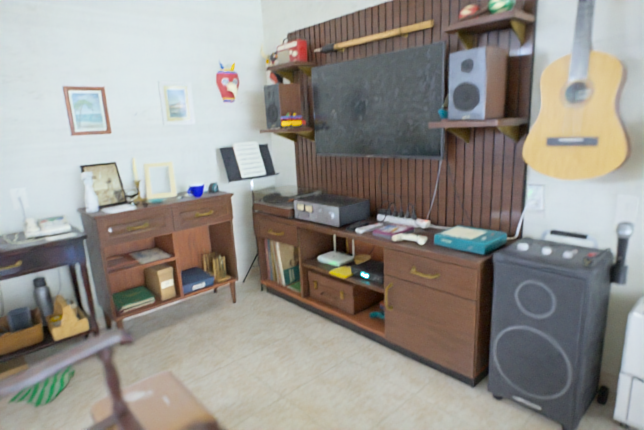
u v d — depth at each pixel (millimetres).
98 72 2419
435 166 2209
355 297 2401
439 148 2052
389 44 2276
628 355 1502
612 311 1742
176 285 2607
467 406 1751
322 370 2058
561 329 1491
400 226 2188
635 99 1547
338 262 2491
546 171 1660
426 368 2031
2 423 1792
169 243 2555
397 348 2173
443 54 1940
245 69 3074
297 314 2678
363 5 2391
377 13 2295
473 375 1803
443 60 1946
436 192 2236
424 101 2064
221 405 1837
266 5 3041
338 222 2304
